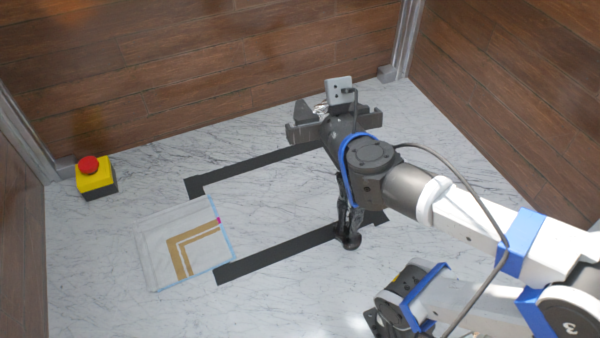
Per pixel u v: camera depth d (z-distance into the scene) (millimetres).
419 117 1039
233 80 962
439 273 576
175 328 703
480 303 471
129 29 781
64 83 803
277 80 1015
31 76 767
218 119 1027
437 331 694
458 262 777
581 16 634
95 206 872
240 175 923
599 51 625
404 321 569
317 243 808
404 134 1000
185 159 956
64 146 903
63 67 780
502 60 811
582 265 350
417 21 1008
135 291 747
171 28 813
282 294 741
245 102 1024
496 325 446
